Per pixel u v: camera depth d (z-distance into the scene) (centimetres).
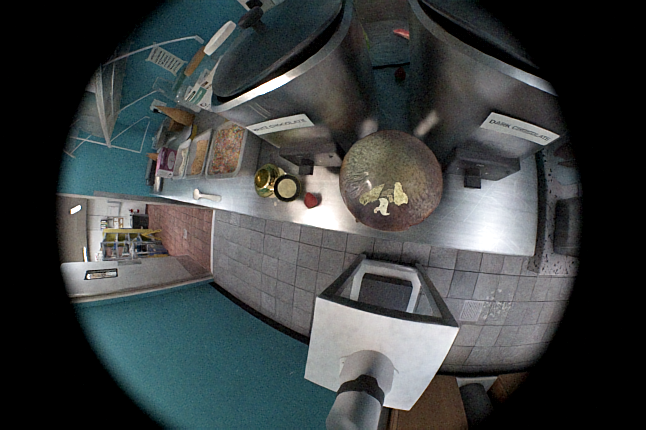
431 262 93.6
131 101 51.5
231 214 179.5
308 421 48.2
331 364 40.3
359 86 13.7
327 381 40.2
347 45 9.2
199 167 48.6
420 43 7.8
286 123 16.3
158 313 95.8
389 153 15.0
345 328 39.7
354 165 17.1
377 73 26.5
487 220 18.0
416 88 13.8
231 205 42.1
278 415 49.6
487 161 12.5
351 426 14.7
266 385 70.1
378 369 29.6
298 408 56.7
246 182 39.8
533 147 7.3
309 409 56.7
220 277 187.7
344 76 11.4
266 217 36.1
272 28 9.8
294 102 12.8
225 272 182.4
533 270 13.4
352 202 18.0
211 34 30.8
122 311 70.2
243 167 34.0
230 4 21.1
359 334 37.9
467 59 5.1
